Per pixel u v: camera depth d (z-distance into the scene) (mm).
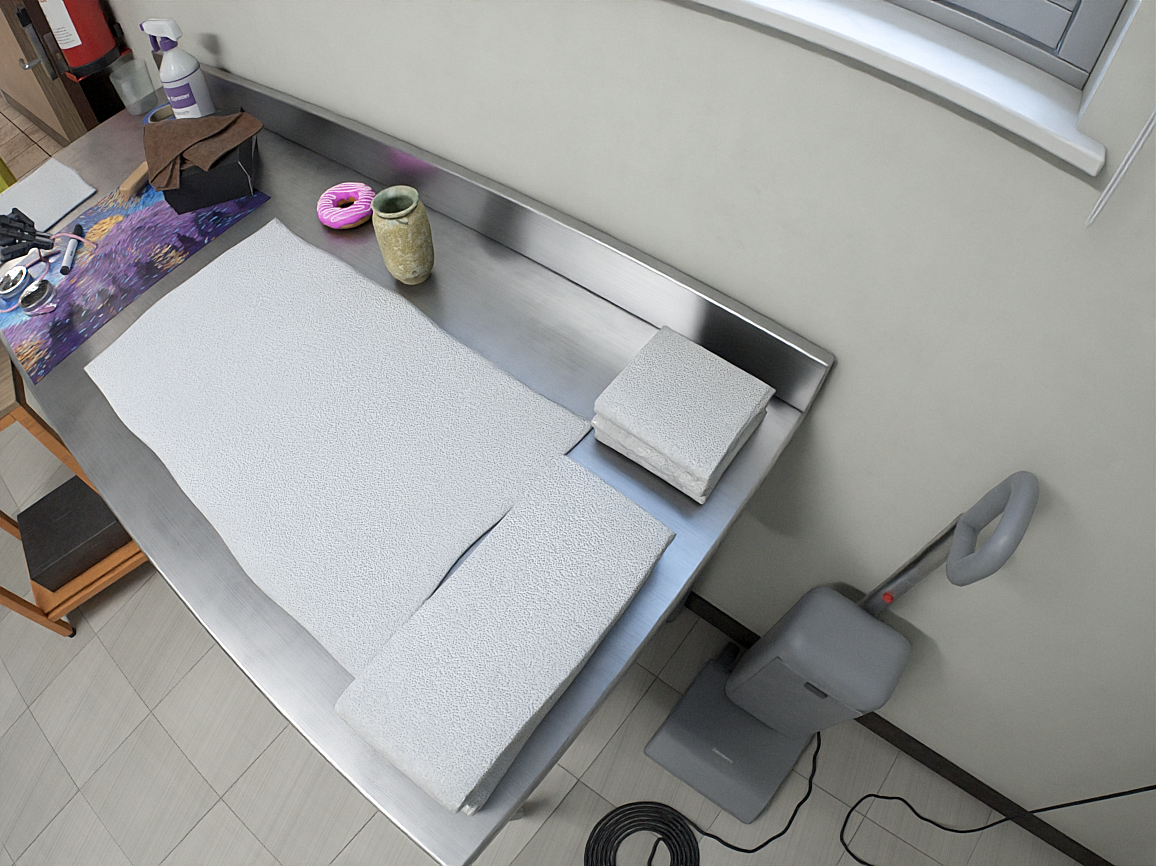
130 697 1432
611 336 882
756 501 1076
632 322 895
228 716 1425
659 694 1477
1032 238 484
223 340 882
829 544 1020
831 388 786
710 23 544
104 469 770
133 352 874
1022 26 444
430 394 826
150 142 967
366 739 543
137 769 1334
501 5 673
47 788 1279
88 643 1502
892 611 1028
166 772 1337
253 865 1237
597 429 765
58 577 1404
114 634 1520
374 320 895
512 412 810
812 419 849
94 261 997
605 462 777
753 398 745
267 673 637
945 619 942
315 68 986
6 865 1153
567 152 791
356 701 555
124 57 1485
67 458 1161
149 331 896
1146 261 418
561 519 650
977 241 525
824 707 957
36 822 1227
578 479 676
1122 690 749
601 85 680
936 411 694
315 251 976
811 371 754
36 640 1493
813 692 927
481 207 945
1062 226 456
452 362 852
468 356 857
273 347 872
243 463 772
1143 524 574
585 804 1341
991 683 969
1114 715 793
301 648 654
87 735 1367
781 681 993
